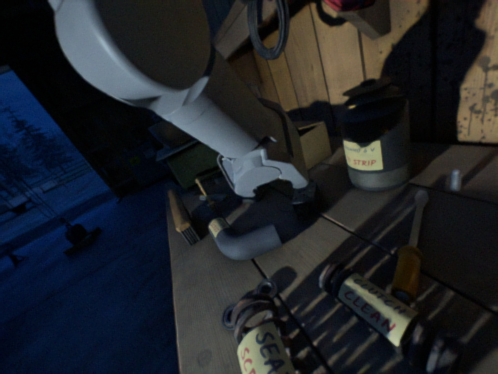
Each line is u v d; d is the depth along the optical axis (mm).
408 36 401
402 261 233
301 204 400
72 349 1449
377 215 334
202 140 170
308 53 632
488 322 183
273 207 473
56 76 3965
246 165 206
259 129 177
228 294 318
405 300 208
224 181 738
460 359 163
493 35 313
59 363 1390
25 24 3624
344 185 437
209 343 266
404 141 326
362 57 500
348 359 199
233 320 234
